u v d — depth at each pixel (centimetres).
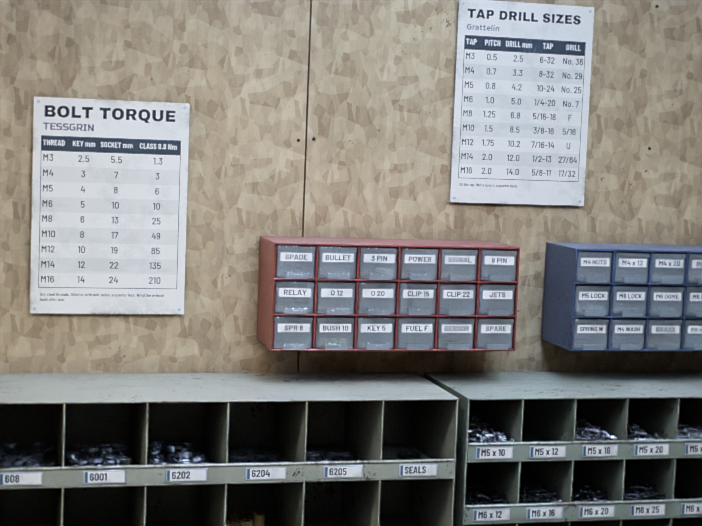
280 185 276.8
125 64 267.0
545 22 286.2
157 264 271.3
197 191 272.8
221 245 275.0
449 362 289.2
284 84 275.0
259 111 274.3
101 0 264.8
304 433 252.9
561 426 271.4
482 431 265.9
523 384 277.0
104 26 265.4
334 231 280.4
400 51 280.2
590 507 267.5
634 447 268.6
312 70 276.1
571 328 277.5
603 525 277.3
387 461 256.4
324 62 276.6
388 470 256.7
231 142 273.5
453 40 282.7
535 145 288.3
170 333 274.2
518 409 264.2
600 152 293.1
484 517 262.2
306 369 281.8
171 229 271.3
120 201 268.4
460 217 286.8
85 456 260.0
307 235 279.1
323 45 276.2
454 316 270.9
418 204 284.3
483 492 278.8
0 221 264.1
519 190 288.4
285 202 277.4
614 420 273.1
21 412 267.6
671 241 299.1
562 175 290.4
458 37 281.9
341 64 277.5
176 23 268.7
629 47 292.4
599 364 297.7
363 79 278.9
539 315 293.2
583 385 278.6
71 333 269.4
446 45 282.5
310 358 281.8
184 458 255.7
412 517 285.8
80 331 269.8
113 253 269.0
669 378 291.4
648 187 296.5
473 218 287.5
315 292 263.6
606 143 293.2
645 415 284.0
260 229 276.7
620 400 270.6
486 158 285.9
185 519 277.6
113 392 251.4
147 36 267.5
